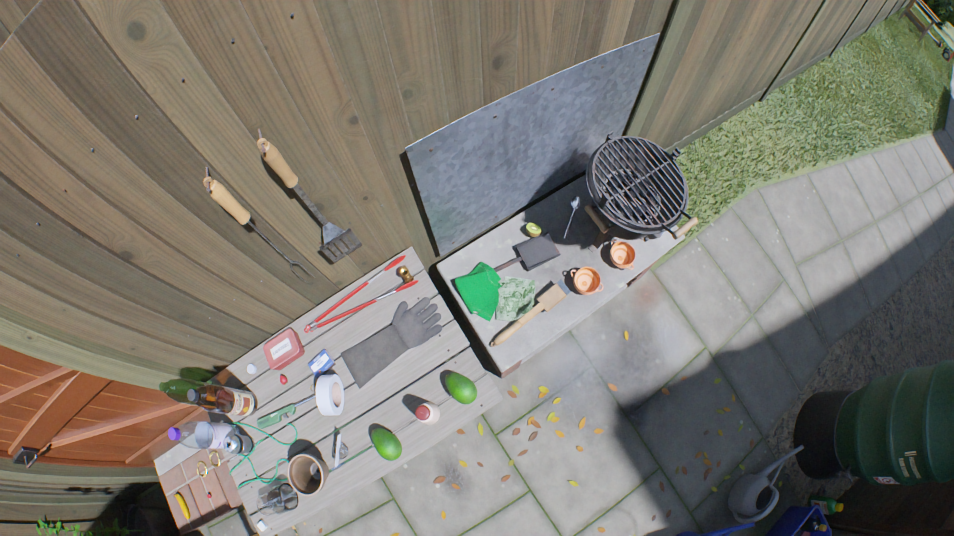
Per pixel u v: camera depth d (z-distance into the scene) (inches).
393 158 34.87
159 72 15.02
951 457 24.42
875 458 39.95
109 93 13.25
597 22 34.24
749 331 72.25
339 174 32.36
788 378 68.24
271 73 20.29
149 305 27.31
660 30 40.77
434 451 65.12
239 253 30.74
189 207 23.74
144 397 39.07
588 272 55.28
